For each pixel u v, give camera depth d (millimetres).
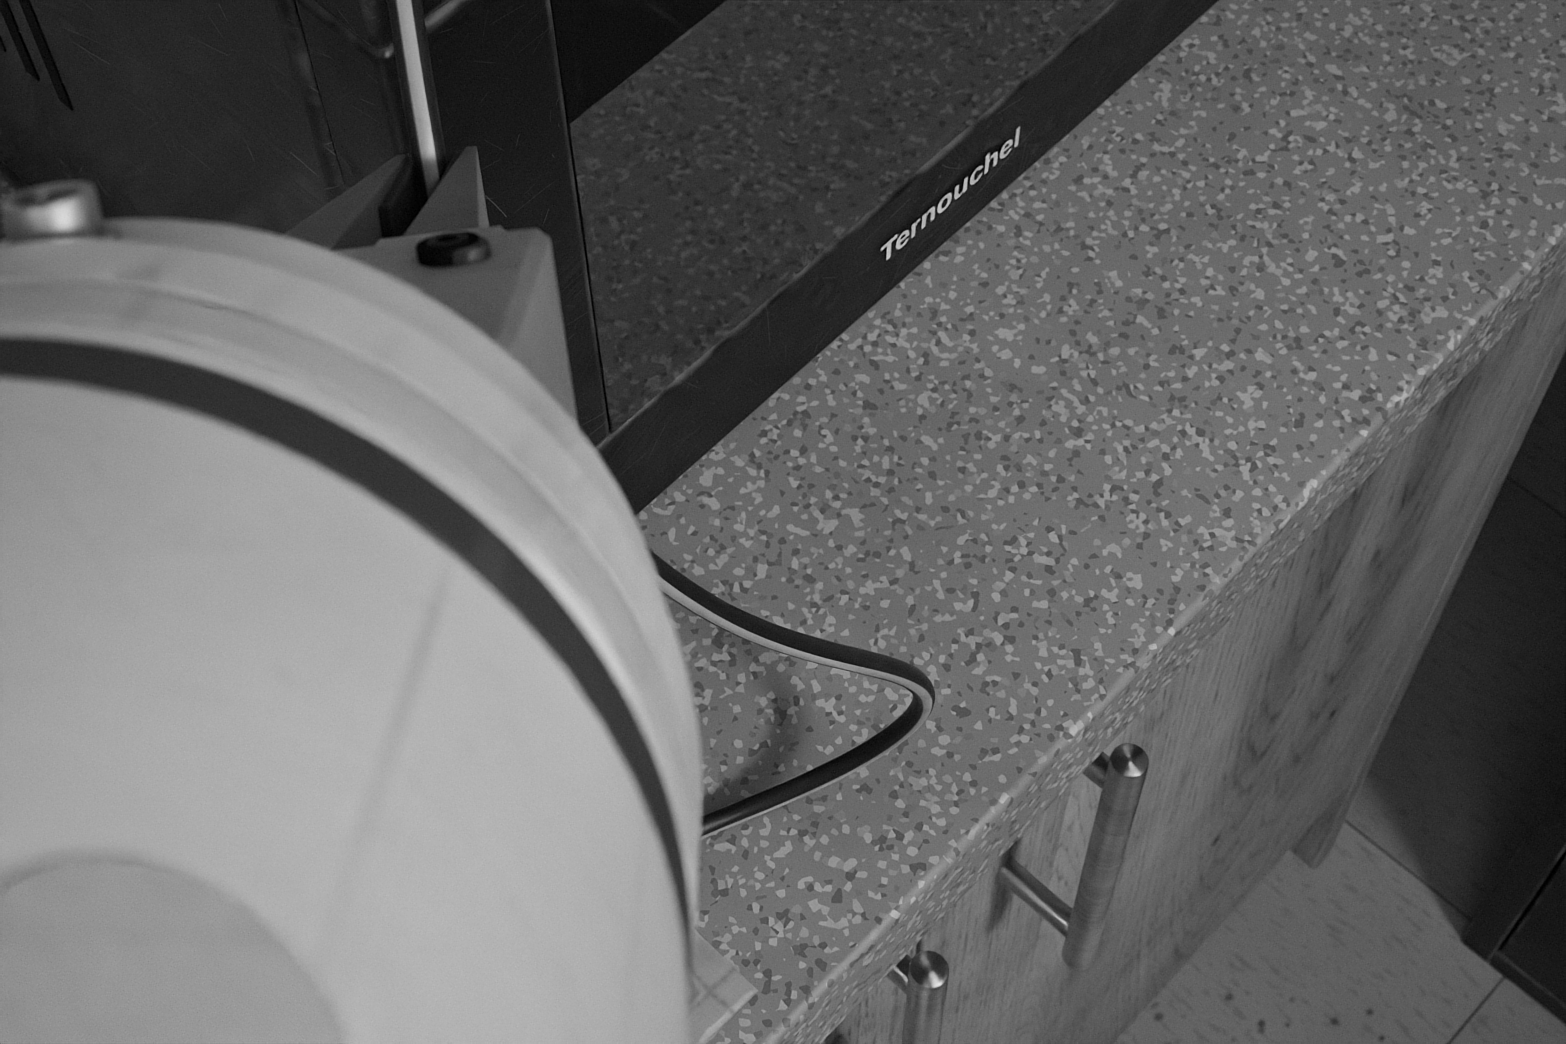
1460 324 696
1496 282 704
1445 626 1655
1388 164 730
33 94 659
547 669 162
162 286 180
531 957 134
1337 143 736
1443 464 1021
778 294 641
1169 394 689
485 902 133
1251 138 739
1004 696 639
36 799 114
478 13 462
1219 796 1109
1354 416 681
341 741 133
